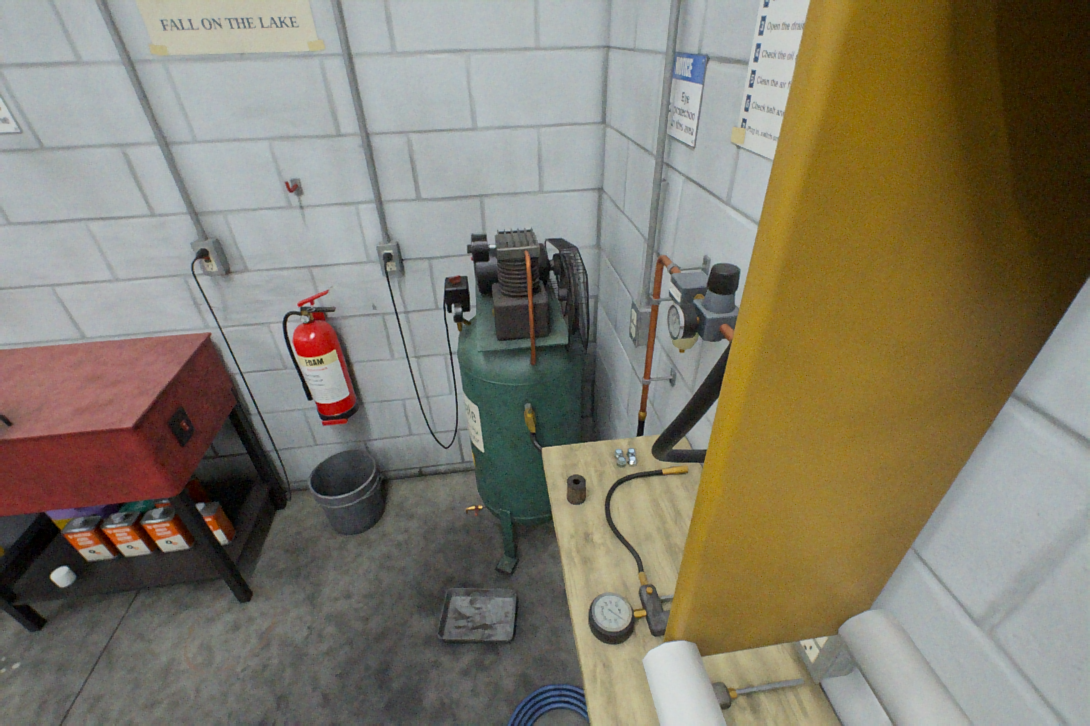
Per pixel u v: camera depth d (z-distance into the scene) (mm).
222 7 1262
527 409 1434
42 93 1311
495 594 1795
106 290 1623
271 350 1829
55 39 1253
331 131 1454
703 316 733
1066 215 62
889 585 543
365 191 1561
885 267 62
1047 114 54
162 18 1258
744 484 83
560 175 1616
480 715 1497
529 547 1978
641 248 1299
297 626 1734
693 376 1036
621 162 1405
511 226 1690
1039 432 376
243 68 1340
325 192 1546
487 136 1520
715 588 101
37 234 1500
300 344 1654
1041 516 380
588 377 2108
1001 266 65
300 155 1478
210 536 1614
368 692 1556
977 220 60
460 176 1575
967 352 73
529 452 1582
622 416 1679
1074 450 355
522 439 1547
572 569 837
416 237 1666
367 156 1475
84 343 1651
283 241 1613
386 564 1928
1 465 1315
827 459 82
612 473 1015
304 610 1781
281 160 1479
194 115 1385
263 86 1369
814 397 74
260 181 1503
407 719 1492
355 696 1547
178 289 1653
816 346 68
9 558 1826
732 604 106
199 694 1561
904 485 90
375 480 2016
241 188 1507
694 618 107
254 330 1775
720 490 83
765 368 69
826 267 61
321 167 1505
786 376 70
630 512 933
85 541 1714
